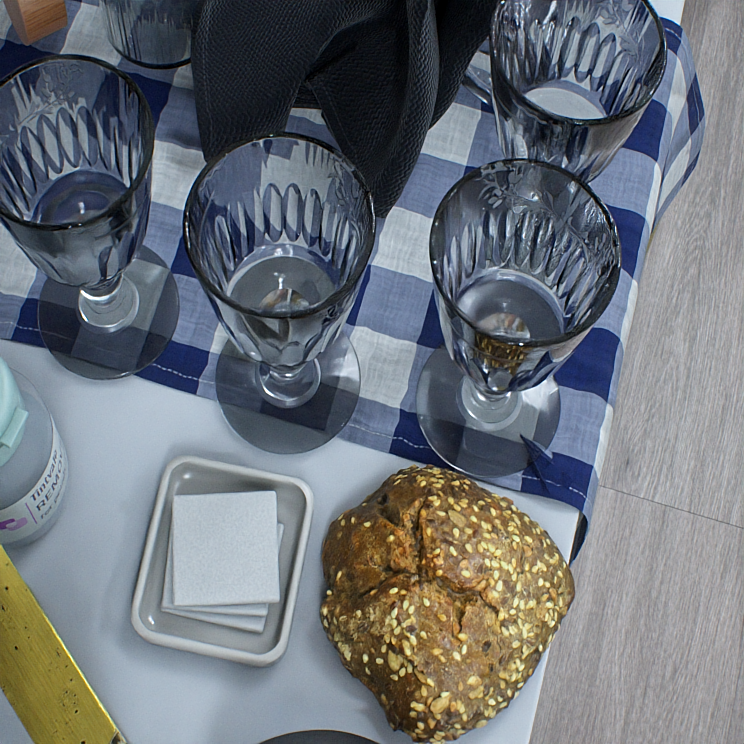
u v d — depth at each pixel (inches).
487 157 30.30
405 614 25.28
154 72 30.82
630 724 57.55
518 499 27.59
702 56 69.66
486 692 25.17
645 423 62.41
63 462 26.46
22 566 26.76
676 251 65.59
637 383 63.09
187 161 30.04
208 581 26.08
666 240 65.78
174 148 30.15
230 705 25.94
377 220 29.67
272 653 25.77
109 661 26.16
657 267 65.25
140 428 27.86
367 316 28.86
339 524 26.75
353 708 26.00
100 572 26.77
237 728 25.80
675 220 66.19
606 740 57.29
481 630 25.19
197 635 26.24
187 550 26.28
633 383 63.09
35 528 26.37
